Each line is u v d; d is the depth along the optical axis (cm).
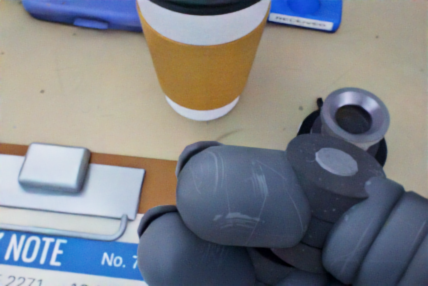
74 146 24.6
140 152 25.9
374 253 8.0
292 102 27.9
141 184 24.2
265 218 8.3
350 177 8.7
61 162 23.9
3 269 21.9
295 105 27.7
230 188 8.2
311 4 29.9
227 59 21.5
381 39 30.7
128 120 27.1
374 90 28.4
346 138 21.9
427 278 7.6
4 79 28.6
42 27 31.0
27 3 30.0
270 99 28.0
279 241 8.7
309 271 9.2
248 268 10.1
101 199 23.7
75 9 29.7
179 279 9.8
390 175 25.3
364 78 28.9
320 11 30.3
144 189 24.4
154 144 26.2
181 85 23.5
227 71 22.4
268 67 29.3
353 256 8.2
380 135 22.0
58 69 29.1
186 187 8.5
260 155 8.8
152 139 26.4
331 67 29.4
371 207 8.2
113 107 27.5
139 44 30.3
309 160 8.9
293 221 8.4
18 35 30.6
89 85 28.4
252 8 19.4
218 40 20.3
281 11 30.3
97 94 28.1
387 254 7.9
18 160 24.8
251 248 10.1
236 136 26.5
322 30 30.8
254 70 29.2
